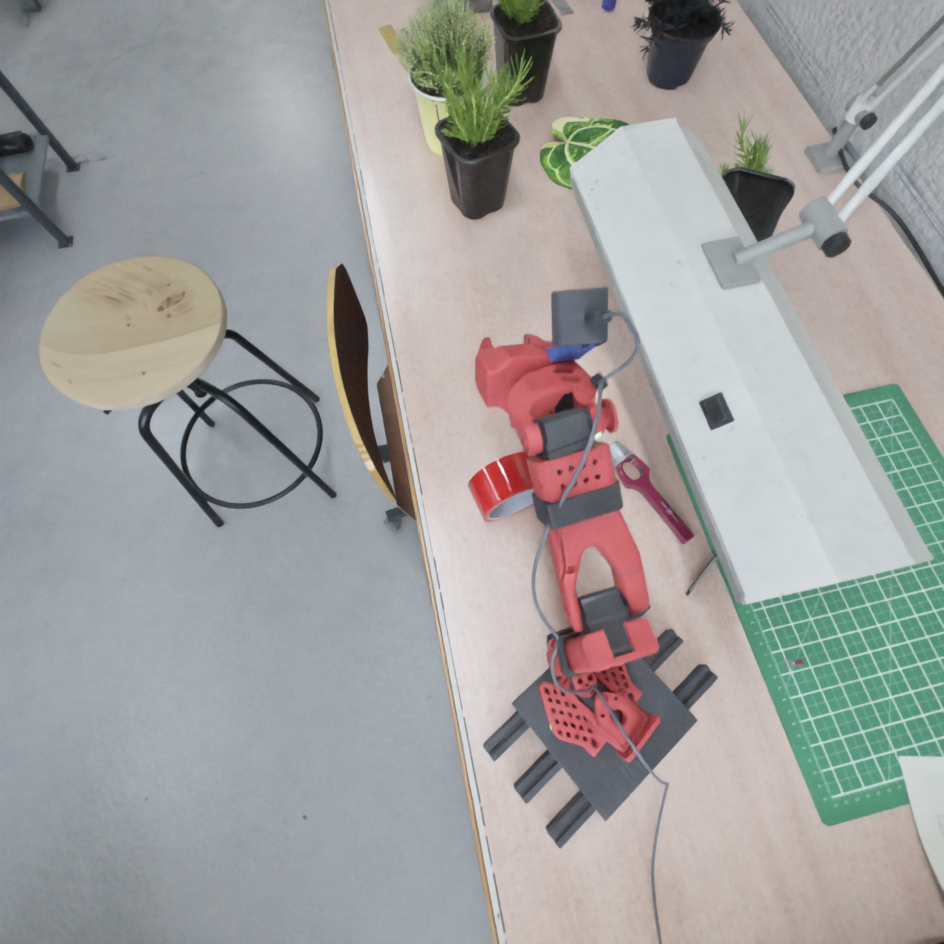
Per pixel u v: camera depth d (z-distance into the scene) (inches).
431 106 31.49
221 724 49.19
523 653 23.07
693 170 21.54
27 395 63.03
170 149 78.92
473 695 22.46
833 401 17.99
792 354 18.12
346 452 59.63
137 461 59.55
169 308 36.35
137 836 45.91
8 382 63.75
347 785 47.17
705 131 35.52
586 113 36.36
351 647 51.64
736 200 28.07
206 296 36.70
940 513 25.10
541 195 33.49
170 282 37.22
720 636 23.23
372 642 51.79
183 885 44.53
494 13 33.34
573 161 33.98
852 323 29.44
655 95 36.98
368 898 44.01
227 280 69.29
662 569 24.38
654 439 26.91
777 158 34.45
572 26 40.11
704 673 21.92
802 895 19.68
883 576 24.01
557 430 12.31
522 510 25.56
